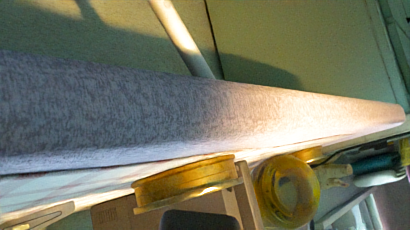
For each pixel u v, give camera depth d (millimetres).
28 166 101
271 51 981
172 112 140
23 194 147
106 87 118
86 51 694
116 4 797
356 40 870
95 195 275
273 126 210
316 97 280
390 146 1592
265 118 201
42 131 98
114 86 120
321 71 911
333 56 897
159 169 201
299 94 255
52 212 258
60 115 102
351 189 1758
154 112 132
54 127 101
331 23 900
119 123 119
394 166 1592
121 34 783
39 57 105
